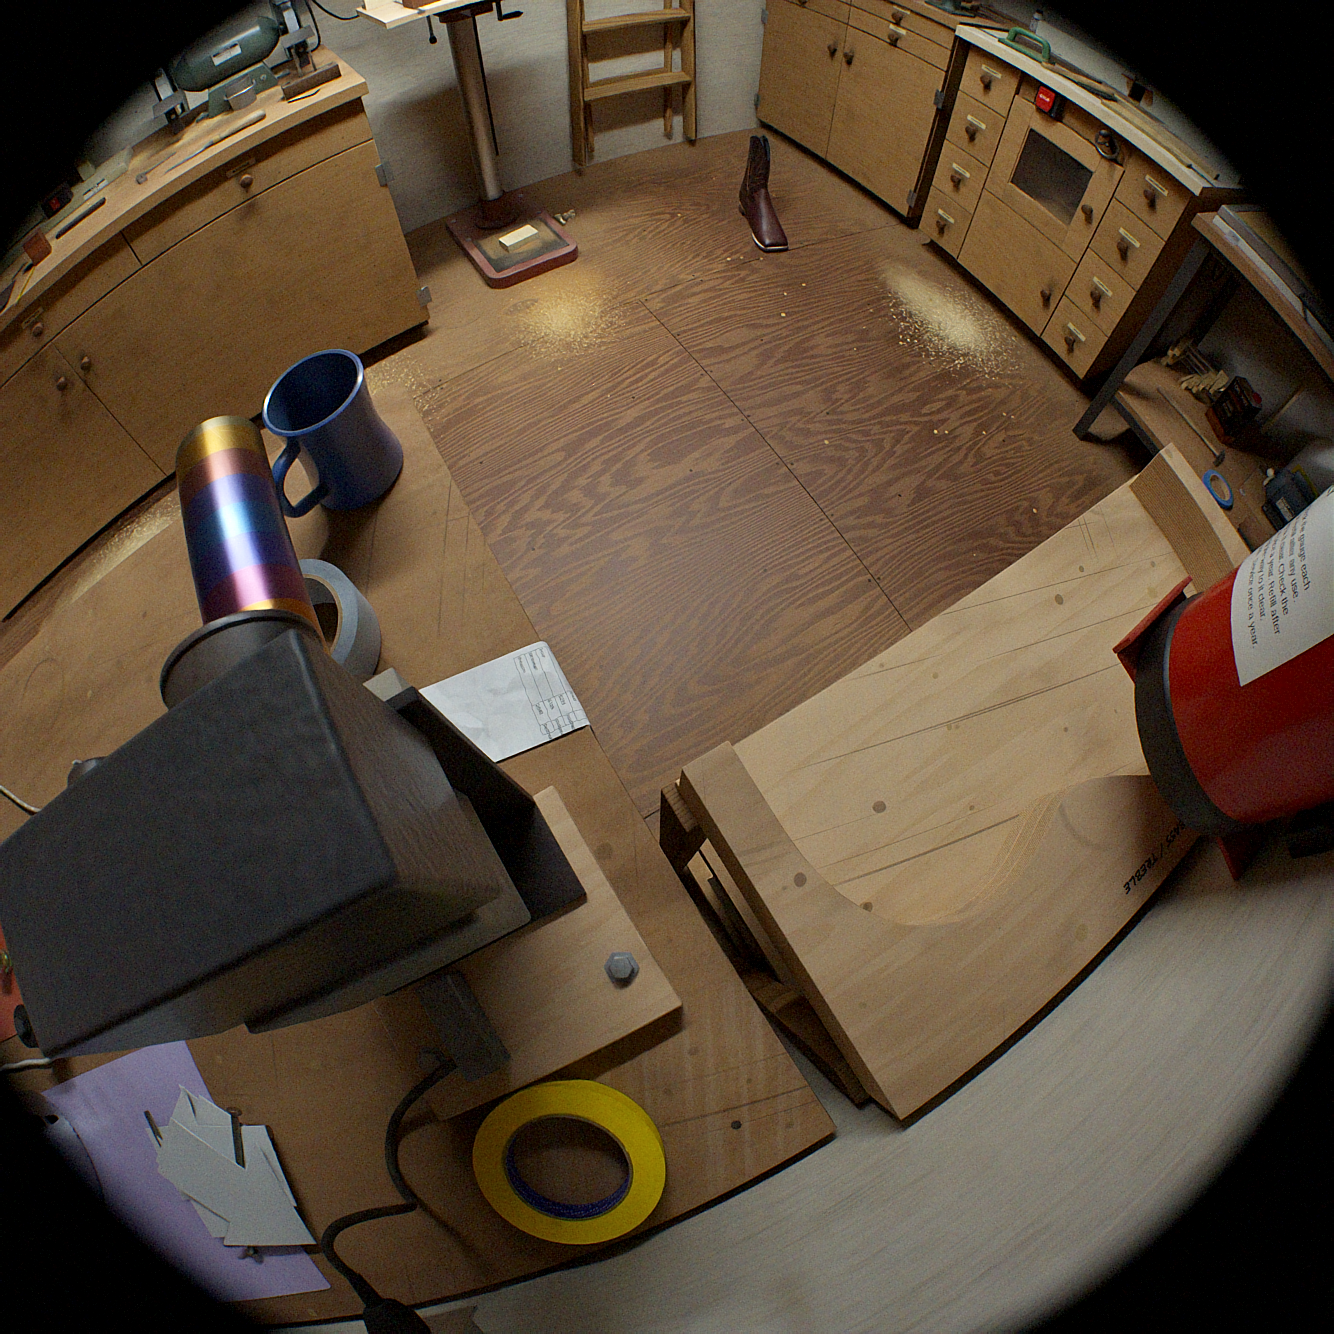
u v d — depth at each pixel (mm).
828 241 1886
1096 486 1566
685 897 423
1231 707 244
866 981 352
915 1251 202
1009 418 1635
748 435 1600
